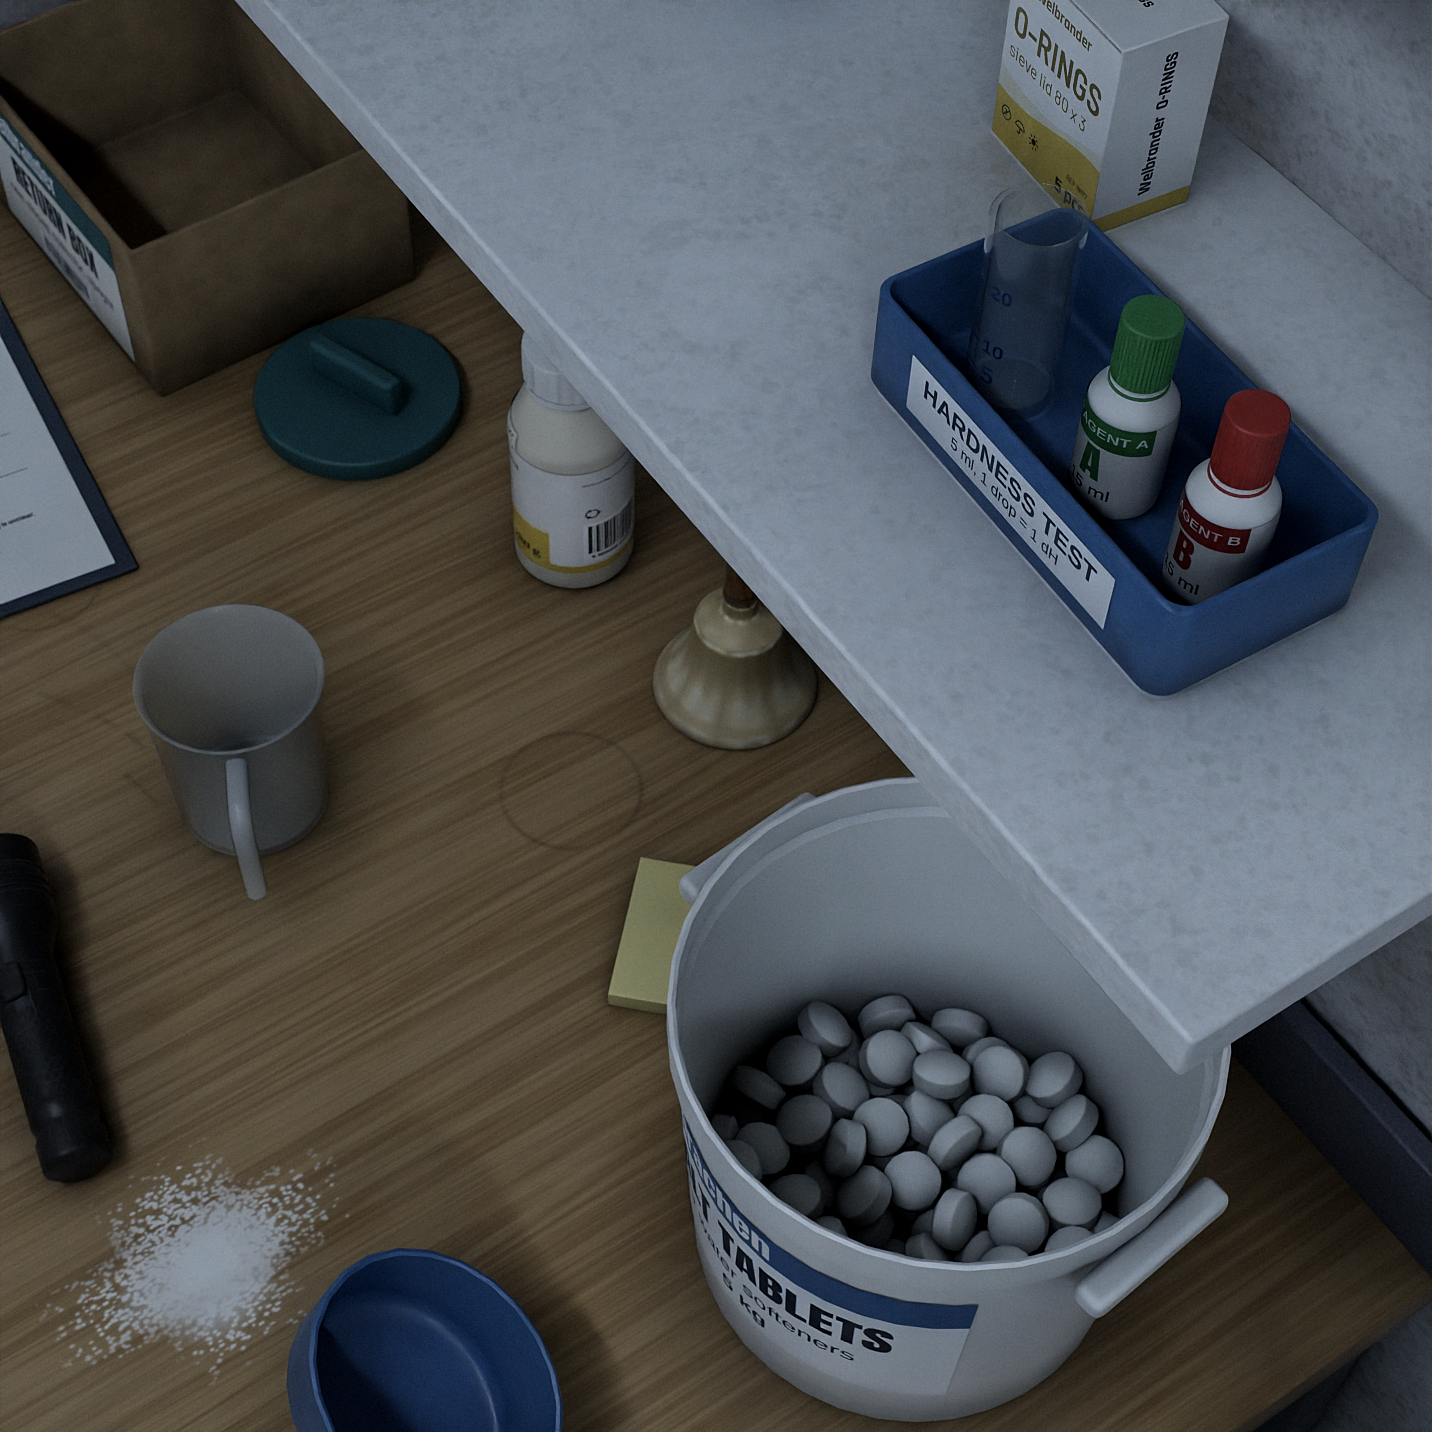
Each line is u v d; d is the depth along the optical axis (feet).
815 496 2.400
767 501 2.394
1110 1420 3.305
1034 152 2.665
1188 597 2.291
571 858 3.819
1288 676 2.283
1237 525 2.199
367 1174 3.489
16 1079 3.494
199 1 4.656
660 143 2.704
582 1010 3.658
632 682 4.029
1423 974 3.277
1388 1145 3.377
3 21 4.739
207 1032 3.618
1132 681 2.274
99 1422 3.265
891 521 2.383
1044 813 2.182
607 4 2.846
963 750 2.221
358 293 4.505
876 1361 3.093
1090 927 2.114
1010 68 2.644
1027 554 2.339
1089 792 2.197
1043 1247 3.334
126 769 3.896
